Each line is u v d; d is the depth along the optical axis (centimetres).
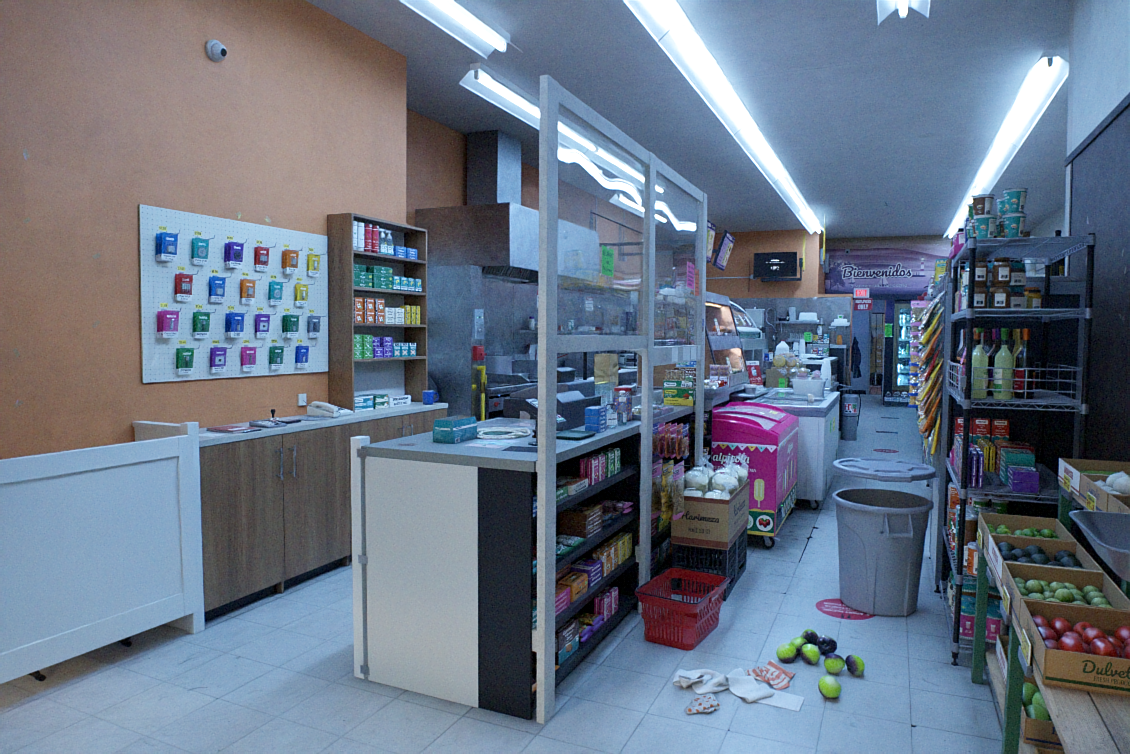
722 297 667.8
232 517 357.5
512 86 590.4
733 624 355.2
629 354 1133.9
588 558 337.0
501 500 265.1
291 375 441.1
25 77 296.8
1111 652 162.0
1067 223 418.7
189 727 255.4
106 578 294.8
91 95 322.9
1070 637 167.9
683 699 281.1
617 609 354.9
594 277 815.6
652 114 672.3
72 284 318.8
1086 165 378.2
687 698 281.9
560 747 247.4
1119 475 233.2
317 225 457.1
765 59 532.8
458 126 716.1
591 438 316.1
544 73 567.5
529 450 281.8
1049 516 374.9
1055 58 503.0
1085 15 381.4
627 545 365.7
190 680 290.6
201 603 339.2
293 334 433.6
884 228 1363.4
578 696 283.2
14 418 298.1
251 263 408.8
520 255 653.6
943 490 394.6
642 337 353.3
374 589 290.9
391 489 285.0
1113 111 326.4
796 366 817.8
